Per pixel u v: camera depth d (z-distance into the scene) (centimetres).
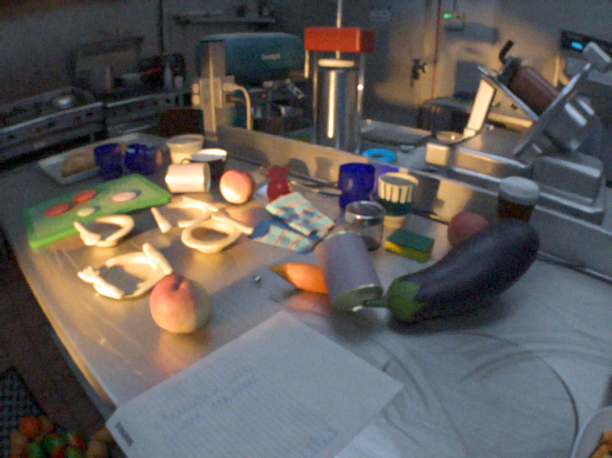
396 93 344.7
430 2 287.5
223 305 57.5
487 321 54.3
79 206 86.1
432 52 306.5
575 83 67.7
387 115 359.6
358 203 73.6
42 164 119.6
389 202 77.1
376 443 37.1
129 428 37.5
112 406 40.1
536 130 76.1
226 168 113.6
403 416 40.2
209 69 119.1
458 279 51.3
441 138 332.9
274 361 47.6
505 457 34.0
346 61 109.7
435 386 43.9
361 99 114.2
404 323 54.4
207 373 45.4
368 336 52.0
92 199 89.9
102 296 58.0
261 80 154.5
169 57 308.6
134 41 303.1
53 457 92.9
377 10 321.8
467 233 67.7
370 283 50.8
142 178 102.8
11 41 222.5
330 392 43.4
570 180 78.5
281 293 60.5
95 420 128.7
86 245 72.2
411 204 78.0
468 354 48.4
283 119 166.7
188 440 36.6
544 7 228.2
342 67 370.8
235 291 60.7
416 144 142.6
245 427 38.7
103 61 288.3
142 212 86.2
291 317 55.3
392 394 43.0
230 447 36.3
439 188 83.6
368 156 103.8
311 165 105.8
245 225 72.7
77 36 268.7
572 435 34.7
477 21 269.7
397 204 76.7
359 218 68.4
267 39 147.2
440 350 49.3
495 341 50.4
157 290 48.8
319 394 43.1
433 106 264.7
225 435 37.6
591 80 189.1
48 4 233.8
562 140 80.6
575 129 76.6
